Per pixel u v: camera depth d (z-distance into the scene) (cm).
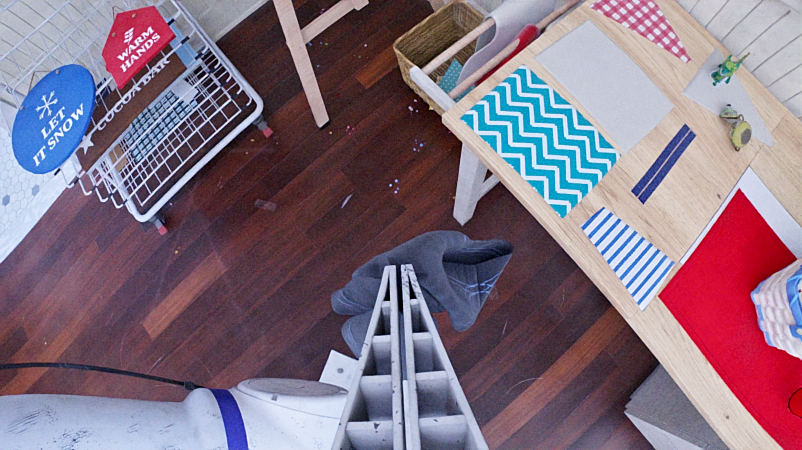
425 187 145.5
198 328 141.6
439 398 13.2
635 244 63.1
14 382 142.5
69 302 147.8
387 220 144.2
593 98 68.6
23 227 157.4
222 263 145.7
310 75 131.1
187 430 43.9
